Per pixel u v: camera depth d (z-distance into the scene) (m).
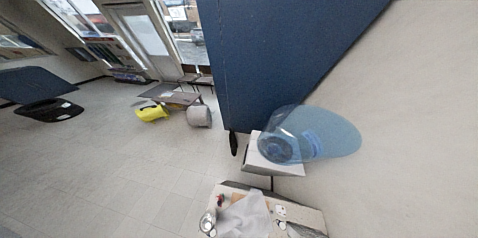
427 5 0.306
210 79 2.637
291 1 0.411
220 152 1.525
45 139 1.732
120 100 2.654
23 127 1.950
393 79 0.342
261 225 0.430
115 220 0.993
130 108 2.384
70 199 1.119
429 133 0.251
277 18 0.461
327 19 0.433
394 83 0.337
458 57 0.237
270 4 0.430
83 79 3.451
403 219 0.258
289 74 0.676
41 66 2.742
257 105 1.021
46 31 2.699
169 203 1.086
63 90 2.894
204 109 1.616
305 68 0.622
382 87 0.367
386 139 0.324
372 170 0.339
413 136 0.274
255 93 0.886
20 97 2.382
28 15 2.442
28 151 1.564
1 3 2.191
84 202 1.099
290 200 0.670
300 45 0.529
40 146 1.629
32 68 2.434
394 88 0.334
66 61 3.075
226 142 1.657
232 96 0.982
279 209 0.472
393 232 0.268
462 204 0.197
